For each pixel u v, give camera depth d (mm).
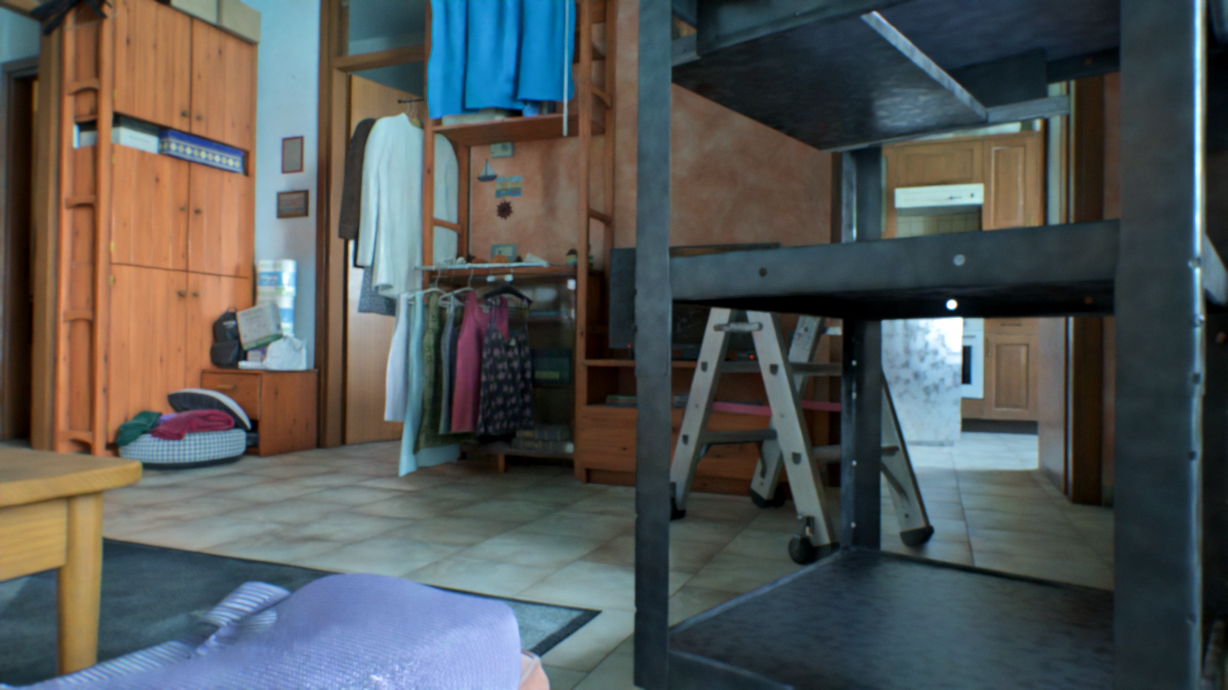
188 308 4029
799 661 934
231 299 4276
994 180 5763
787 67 1047
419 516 2617
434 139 3701
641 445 976
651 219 969
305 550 2161
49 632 1514
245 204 4358
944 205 5787
